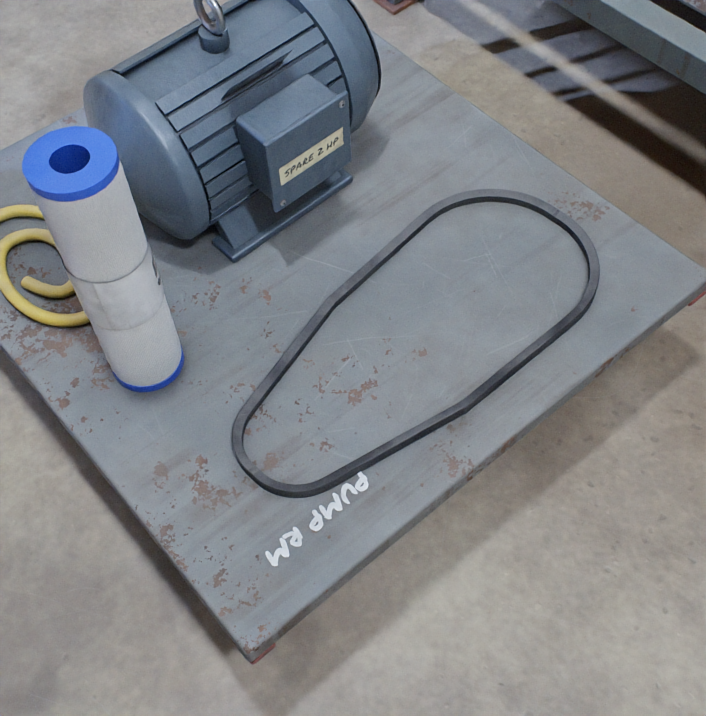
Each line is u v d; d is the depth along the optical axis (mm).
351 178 997
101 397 869
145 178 861
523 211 971
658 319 892
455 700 842
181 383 874
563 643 865
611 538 918
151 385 864
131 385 865
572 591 891
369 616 885
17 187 1019
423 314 905
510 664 857
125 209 708
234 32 888
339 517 794
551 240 948
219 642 879
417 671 857
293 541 784
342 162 907
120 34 1362
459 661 860
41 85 1310
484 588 895
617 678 847
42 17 1388
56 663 876
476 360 874
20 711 855
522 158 1011
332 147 882
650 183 1165
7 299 929
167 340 837
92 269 730
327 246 957
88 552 933
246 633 744
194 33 902
